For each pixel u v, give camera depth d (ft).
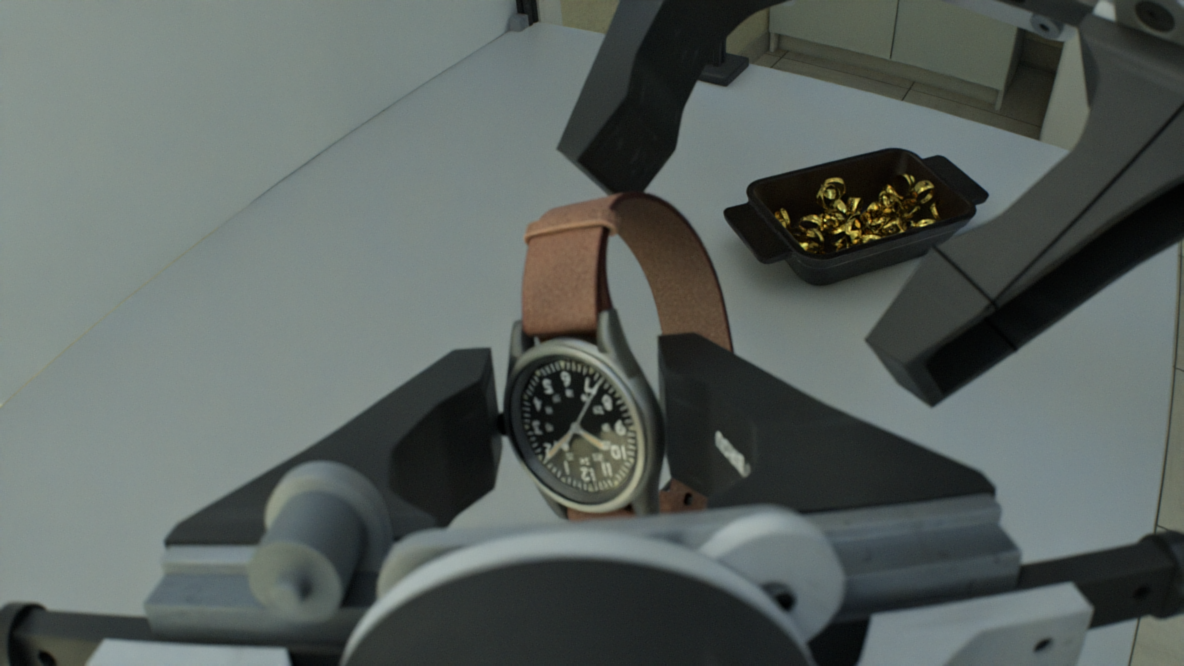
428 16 2.810
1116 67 0.391
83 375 1.921
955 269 0.412
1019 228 0.398
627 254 2.095
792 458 0.389
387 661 0.214
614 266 2.064
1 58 1.553
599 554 0.240
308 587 0.287
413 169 2.486
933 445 1.584
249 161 2.374
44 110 1.712
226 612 0.310
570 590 0.221
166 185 2.137
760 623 0.236
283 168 2.506
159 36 1.930
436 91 2.875
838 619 0.309
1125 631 1.237
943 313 0.408
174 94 2.047
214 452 1.705
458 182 2.407
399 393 0.508
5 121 1.626
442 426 0.494
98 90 1.831
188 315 2.060
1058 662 0.296
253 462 1.678
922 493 0.344
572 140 0.623
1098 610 0.312
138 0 1.827
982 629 0.288
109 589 1.451
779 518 0.264
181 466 1.680
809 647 0.311
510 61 3.009
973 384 1.690
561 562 0.234
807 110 2.586
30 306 1.863
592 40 3.096
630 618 0.211
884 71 8.035
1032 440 1.566
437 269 2.110
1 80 1.575
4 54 1.556
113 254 2.056
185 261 2.245
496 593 0.224
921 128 2.474
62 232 1.885
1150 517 1.396
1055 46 7.934
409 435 0.452
